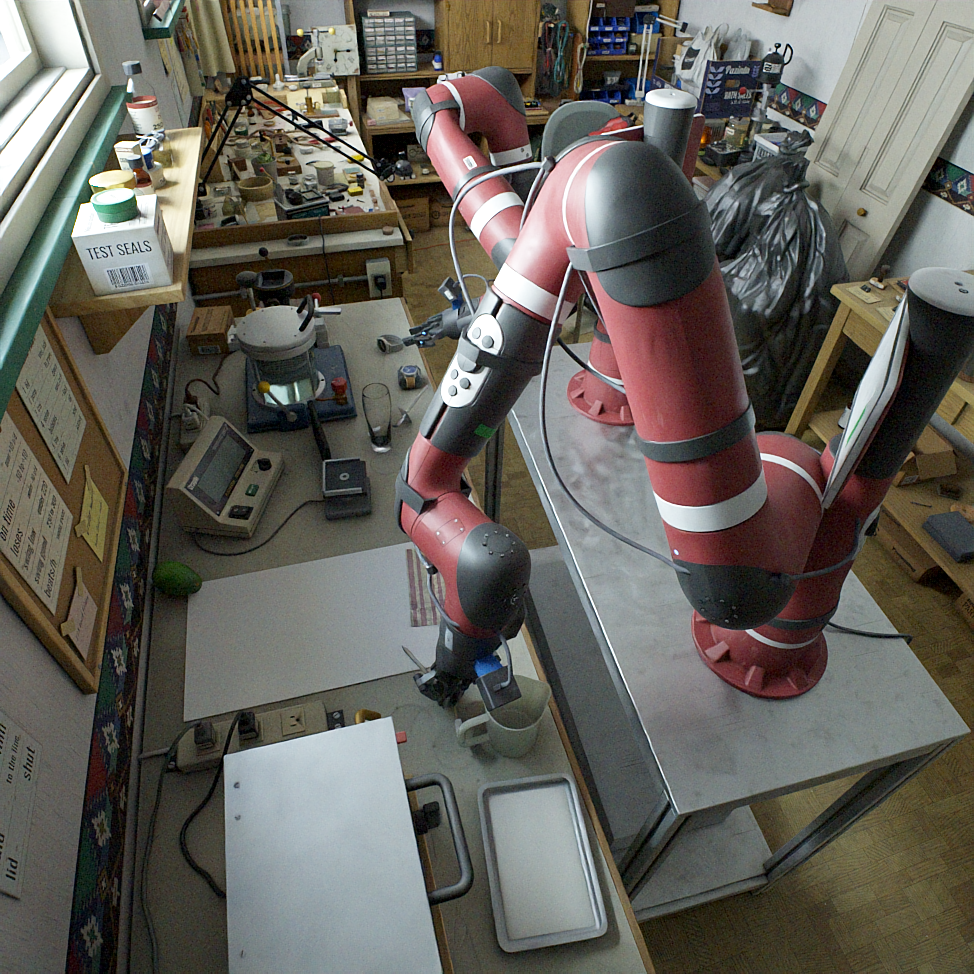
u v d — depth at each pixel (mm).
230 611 1076
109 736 823
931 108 2266
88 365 989
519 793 879
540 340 696
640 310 527
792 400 2690
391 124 3563
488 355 693
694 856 1485
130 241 829
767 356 2536
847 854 1623
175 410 1447
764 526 629
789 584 672
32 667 666
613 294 528
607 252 511
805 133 2585
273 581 1121
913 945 1476
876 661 996
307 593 1105
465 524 748
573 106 2941
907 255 2628
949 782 1753
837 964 1451
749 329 2441
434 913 702
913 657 1001
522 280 672
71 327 943
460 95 1246
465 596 733
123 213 826
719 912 1530
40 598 688
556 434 1361
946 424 2595
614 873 814
